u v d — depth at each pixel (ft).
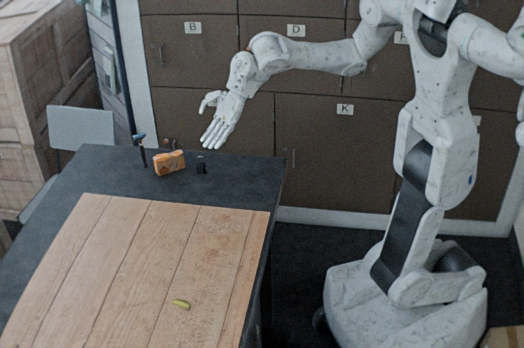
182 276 3.847
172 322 3.479
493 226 7.957
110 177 4.929
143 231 4.270
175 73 7.281
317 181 8.031
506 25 5.917
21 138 7.455
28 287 3.707
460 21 3.263
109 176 4.943
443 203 4.275
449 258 5.792
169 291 3.722
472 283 5.405
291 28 6.570
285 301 7.242
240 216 4.406
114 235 4.231
